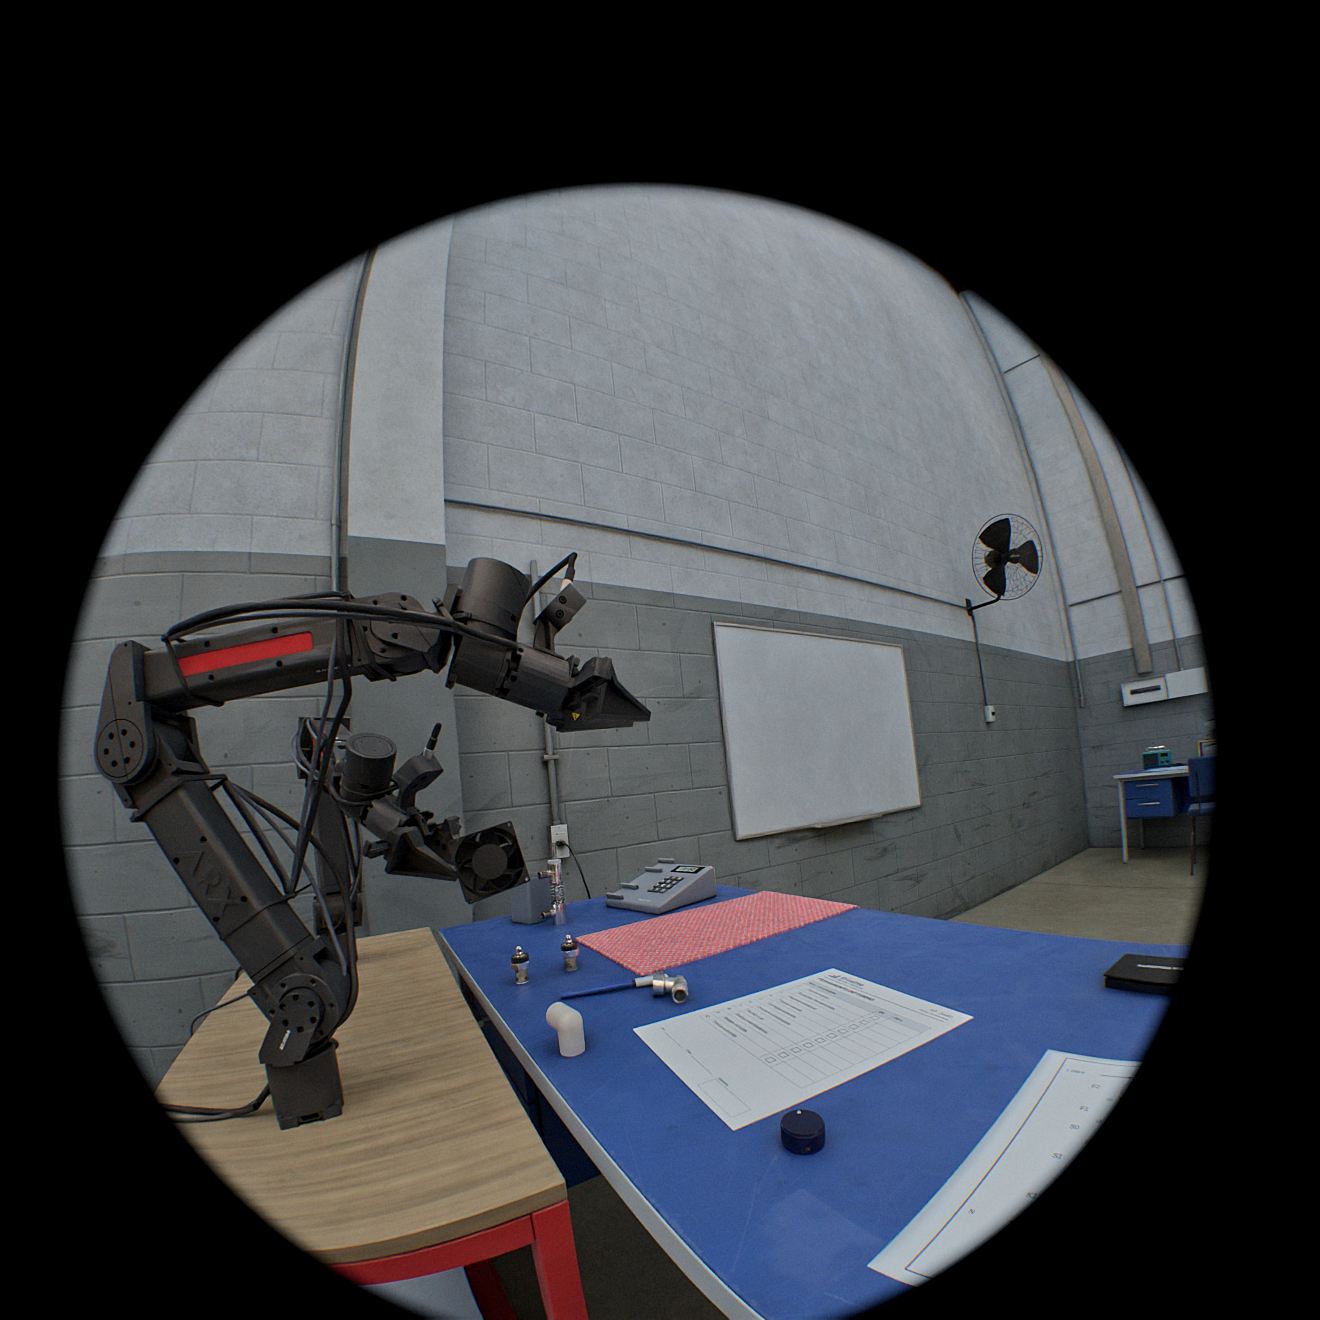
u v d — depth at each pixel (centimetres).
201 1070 46.1
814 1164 31.5
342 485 158.9
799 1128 33.4
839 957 71.1
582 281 214.5
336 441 155.8
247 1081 44.8
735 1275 23.3
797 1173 30.8
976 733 345.7
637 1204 31.0
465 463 180.9
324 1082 39.6
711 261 261.7
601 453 210.8
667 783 212.6
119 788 36.1
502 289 193.5
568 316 208.8
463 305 184.3
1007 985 53.3
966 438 399.9
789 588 260.3
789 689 251.6
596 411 211.5
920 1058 42.3
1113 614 417.9
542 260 204.6
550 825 185.8
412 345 158.6
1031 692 404.4
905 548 321.9
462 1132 37.4
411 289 158.9
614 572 208.7
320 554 154.5
